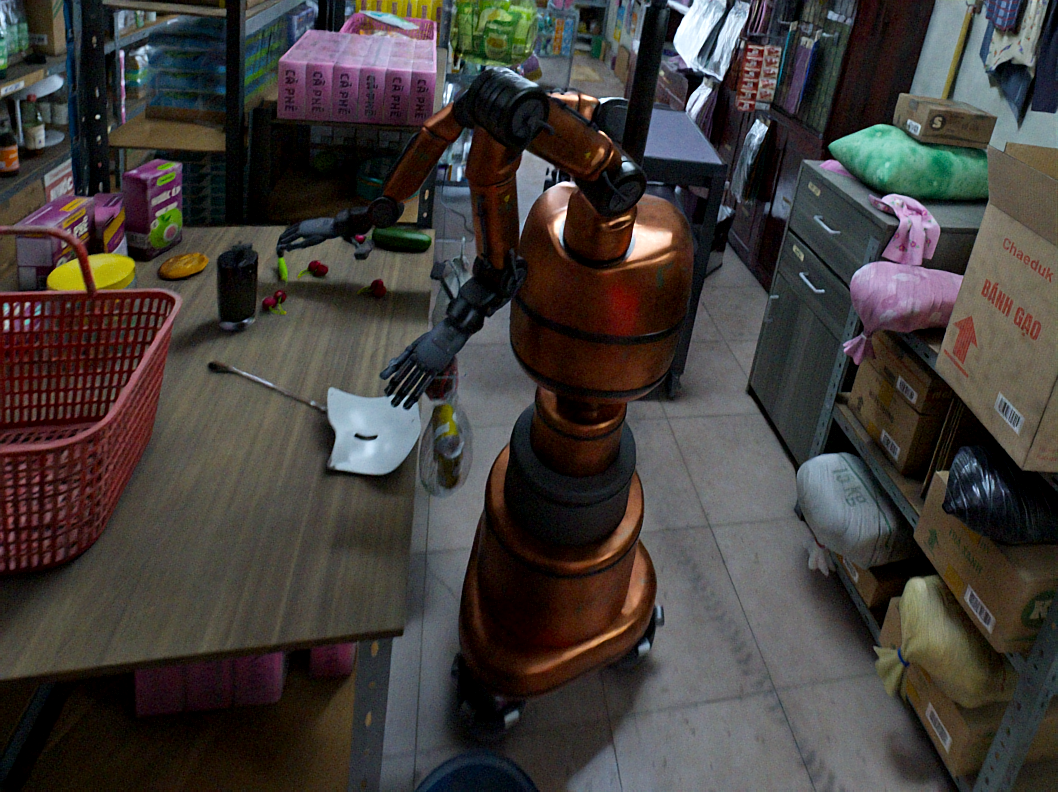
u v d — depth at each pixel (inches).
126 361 42.09
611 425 54.56
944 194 85.48
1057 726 57.25
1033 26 87.62
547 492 53.35
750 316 126.70
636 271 46.97
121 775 32.26
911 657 58.58
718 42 155.90
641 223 50.61
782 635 68.49
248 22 58.41
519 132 33.90
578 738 57.16
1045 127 91.58
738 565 75.41
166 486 34.17
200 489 34.30
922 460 68.52
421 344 36.21
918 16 114.45
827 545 69.82
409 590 67.01
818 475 73.45
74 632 27.26
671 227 51.00
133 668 26.65
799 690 63.65
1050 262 49.35
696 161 89.27
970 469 54.41
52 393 38.79
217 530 32.33
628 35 309.05
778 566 76.08
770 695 62.82
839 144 90.97
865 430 74.27
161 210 53.00
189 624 28.19
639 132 50.28
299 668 37.73
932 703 58.86
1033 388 49.45
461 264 67.20
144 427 34.79
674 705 60.74
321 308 50.32
